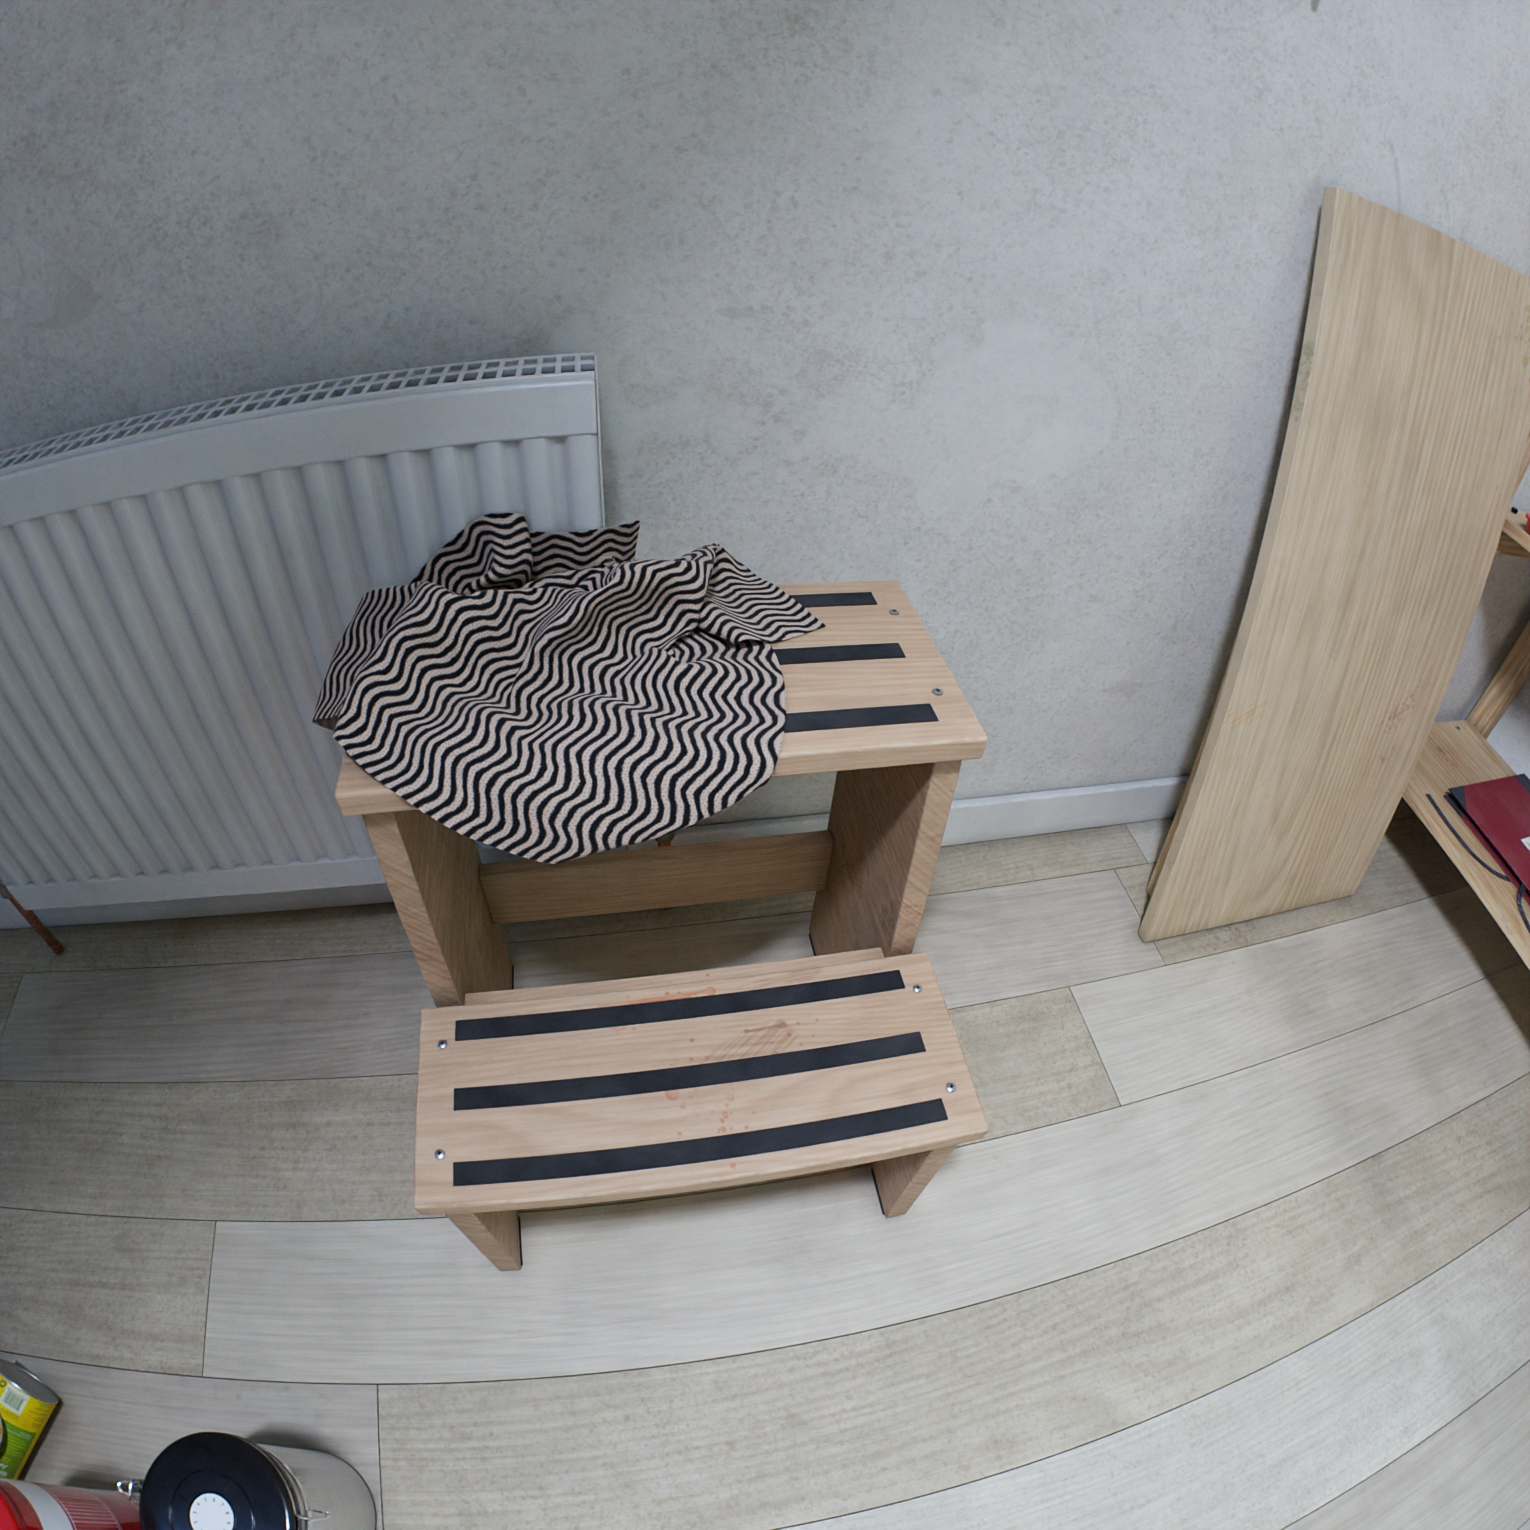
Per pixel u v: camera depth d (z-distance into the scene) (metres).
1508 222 0.543
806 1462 0.581
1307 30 0.426
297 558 0.570
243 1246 0.668
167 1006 0.848
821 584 0.652
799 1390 0.628
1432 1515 0.470
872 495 0.726
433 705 0.508
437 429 0.525
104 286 0.449
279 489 0.528
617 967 0.945
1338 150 0.506
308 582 0.587
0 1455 0.421
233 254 0.467
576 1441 0.583
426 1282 0.673
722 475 0.688
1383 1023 0.903
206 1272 0.642
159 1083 0.778
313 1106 0.788
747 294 0.577
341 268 0.498
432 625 0.510
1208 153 0.514
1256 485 0.772
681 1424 0.602
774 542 0.745
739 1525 0.539
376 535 0.573
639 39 0.425
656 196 0.511
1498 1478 0.477
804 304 0.589
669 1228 0.734
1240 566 0.851
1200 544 0.820
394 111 0.427
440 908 0.600
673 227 0.530
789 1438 0.596
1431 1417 0.545
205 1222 0.678
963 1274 0.708
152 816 0.721
